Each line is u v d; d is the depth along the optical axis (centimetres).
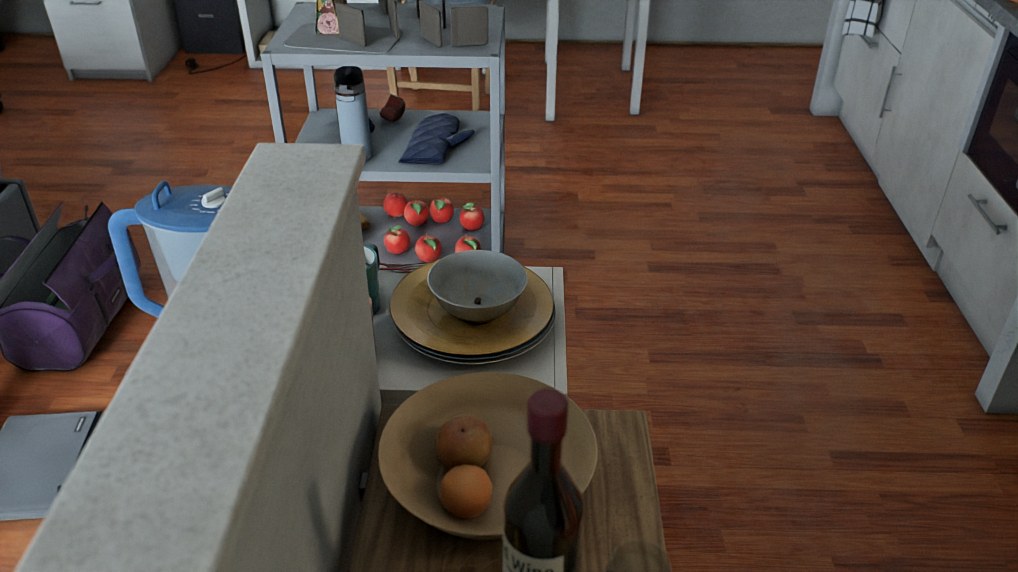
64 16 401.7
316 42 224.5
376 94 410.4
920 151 295.8
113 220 118.7
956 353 261.5
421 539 98.0
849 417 239.7
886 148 324.1
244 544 63.3
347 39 224.5
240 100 404.6
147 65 416.5
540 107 399.4
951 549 204.8
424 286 137.9
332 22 227.5
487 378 110.0
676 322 273.0
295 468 77.0
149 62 418.4
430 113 267.4
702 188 340.4
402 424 104.8
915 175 299.2
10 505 210.2
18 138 373.0
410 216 276.8
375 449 108.9
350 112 231.9
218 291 76.9
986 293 251.4
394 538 98.1
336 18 226.4
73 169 351.2
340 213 87.9
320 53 219.2
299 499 78.5
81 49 410.9
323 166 95.4
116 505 57.8
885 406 243.2
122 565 54.1
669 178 346.7
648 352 261.4
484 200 332.5
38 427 231.0
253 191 91.0
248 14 422.0
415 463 103.8
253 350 70.5
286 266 80.0
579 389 248.4
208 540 55.6
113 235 120.1
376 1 414.2
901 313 277.0
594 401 244.4
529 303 134.8
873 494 218.0
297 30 231.4
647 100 405.9
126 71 420.7
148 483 59.3
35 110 395.3
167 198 116.8
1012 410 240.2
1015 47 239.6
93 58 413.3
